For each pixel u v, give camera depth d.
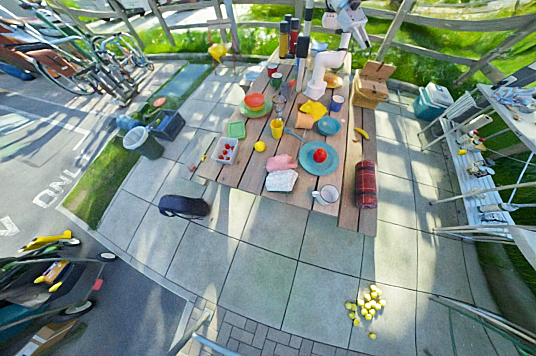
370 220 0.882
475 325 0.880
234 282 1.114
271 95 0.989
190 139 1.793
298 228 1.294
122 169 1.623
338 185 0.682
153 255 1.203
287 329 0.957
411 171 1.512
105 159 1.717
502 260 0.979
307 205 0.645
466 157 1.166
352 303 1.015
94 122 2.111
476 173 1.060
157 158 1.677
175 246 1.241
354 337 0.906
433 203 1.287
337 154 0.737
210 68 2.567
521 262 0.966
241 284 1.107
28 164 1.746
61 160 1.760
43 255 0.905
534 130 0.754
